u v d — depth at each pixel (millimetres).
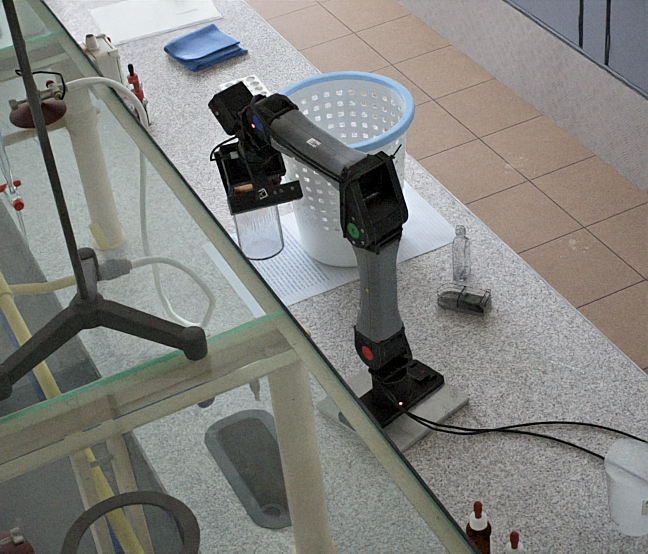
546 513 2091
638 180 4217
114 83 2281
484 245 2634
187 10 3540
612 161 4317
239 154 2260
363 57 5045
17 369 1697
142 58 3363
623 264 3944
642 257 3961
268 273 2632
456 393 2301
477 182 4341
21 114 2234
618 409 2251
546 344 2393
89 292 1742
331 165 2048
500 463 2182
